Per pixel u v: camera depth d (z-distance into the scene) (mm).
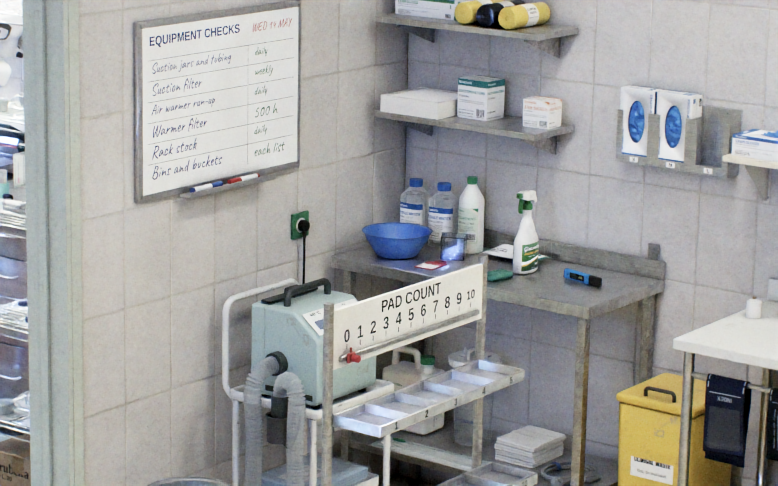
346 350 5111
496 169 7403
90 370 6515
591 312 6735
